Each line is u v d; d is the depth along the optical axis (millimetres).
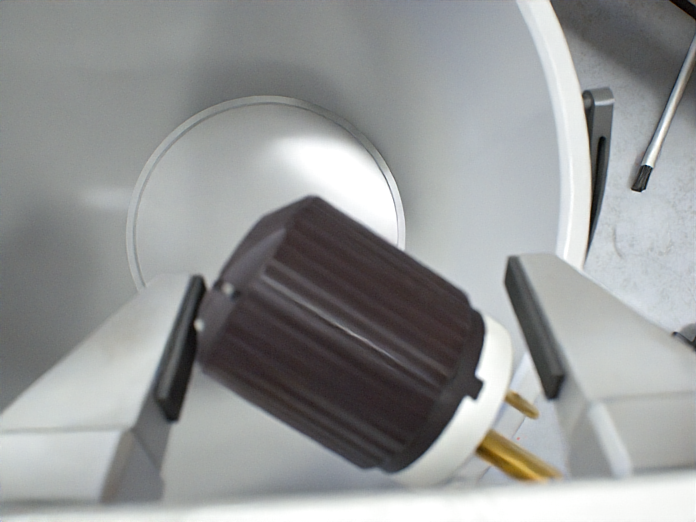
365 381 77
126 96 319
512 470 91
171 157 393
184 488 216
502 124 194
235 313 76
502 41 175
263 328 76
